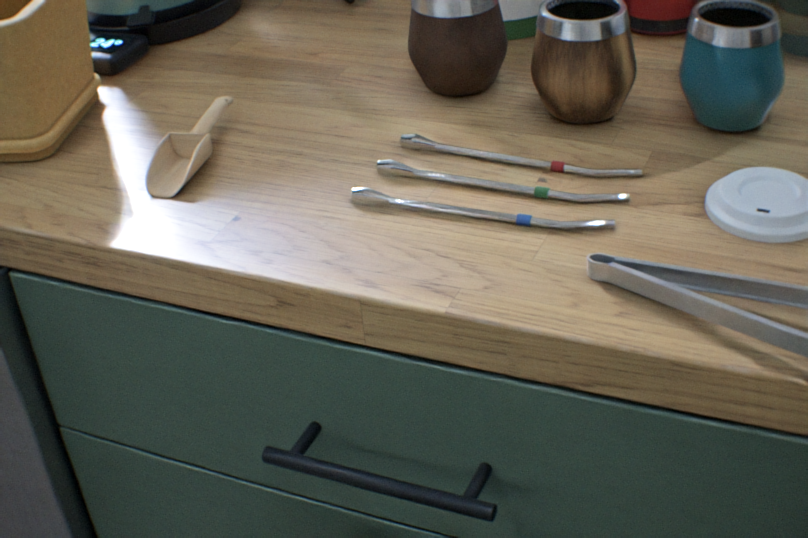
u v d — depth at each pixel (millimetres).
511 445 735
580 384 683
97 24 1118
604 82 855
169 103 988
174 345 821
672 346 652
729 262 718
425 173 832
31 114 893
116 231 811
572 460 720
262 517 892
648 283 683
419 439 767
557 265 730
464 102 940
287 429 819
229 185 853
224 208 825
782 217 732
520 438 728
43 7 878
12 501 1006
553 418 707
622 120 893
